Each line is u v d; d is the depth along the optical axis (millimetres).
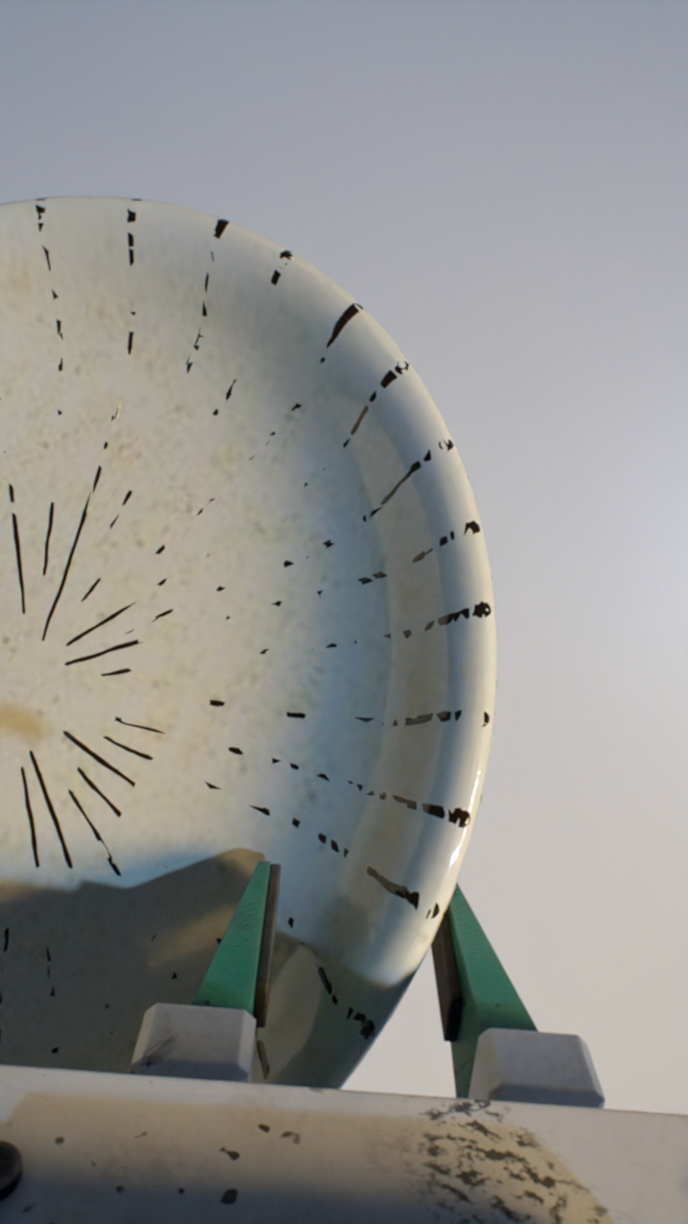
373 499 186
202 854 186
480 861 340
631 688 339
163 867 188
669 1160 100
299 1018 155
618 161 340
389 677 177
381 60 342
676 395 339
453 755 155
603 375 339
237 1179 93
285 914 173
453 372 341
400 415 177
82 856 194
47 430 226
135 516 214
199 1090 103
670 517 339
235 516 206
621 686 339
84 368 224
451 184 341
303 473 199
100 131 345
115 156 345
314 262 343
